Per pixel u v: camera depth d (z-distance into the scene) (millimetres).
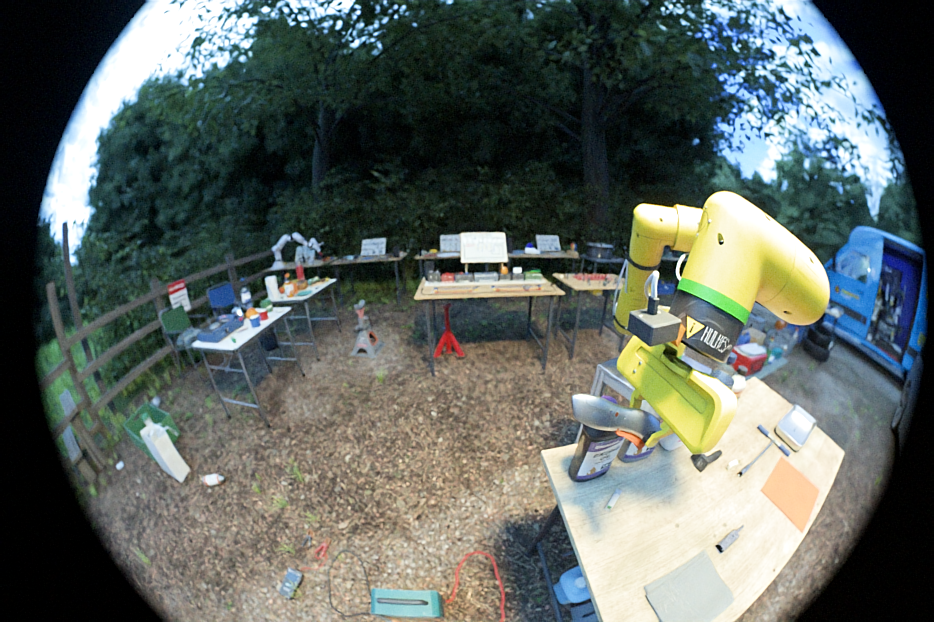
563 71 5751
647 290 265
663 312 226
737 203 169
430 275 2200
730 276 179
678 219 501
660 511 326
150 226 5002
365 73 2990
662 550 241
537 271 2543
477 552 797
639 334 225
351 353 2514
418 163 7178
